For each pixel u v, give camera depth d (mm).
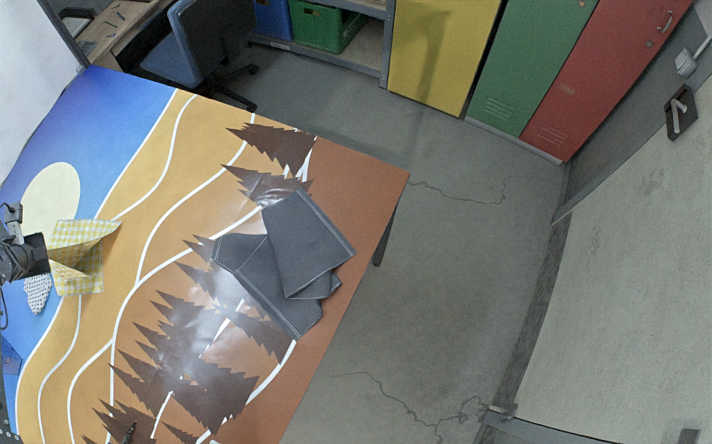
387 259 1677
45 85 965
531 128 1673
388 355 1525
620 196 1069
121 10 1351
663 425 446
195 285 813
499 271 1650
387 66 1846
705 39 630
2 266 418
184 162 930
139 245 847
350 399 1457
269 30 1978
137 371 734
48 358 726
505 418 1188
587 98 1320
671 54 858
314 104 1987
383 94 2011
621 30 950
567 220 1516
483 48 1399
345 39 1928
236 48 1527
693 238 598
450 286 1630
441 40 1470
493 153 1876
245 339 771
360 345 1542
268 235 815
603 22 972
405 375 1492
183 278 818
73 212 882
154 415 697
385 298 1614
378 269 1661
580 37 1090
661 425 452
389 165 919
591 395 765
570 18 1044
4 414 243
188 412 705
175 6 1088
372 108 1974
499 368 1490
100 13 1363
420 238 1711
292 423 1416
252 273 819
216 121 975
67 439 647
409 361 1514
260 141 948
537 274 1641
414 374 1493
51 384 700
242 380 738
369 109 1972
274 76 2070
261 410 714
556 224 1644
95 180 918
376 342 1546
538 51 1262
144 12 1345
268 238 815
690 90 703
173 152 942
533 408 1040
